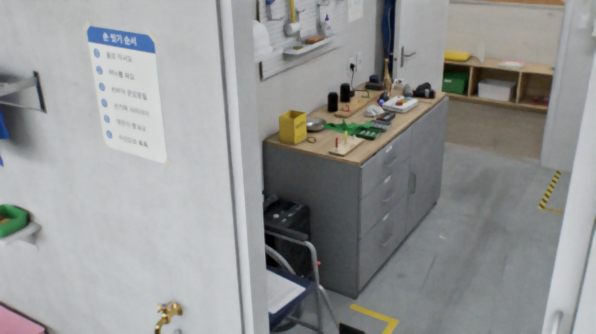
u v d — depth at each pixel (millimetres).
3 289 2931
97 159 2082
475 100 6244
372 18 4083
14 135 2335
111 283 2338
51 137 2193
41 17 1963
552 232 3845
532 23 5965
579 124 4499
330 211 3121
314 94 3603
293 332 3022
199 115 1720
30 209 2482
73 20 1877
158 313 2228
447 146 5206
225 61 1609
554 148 4668
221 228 1849
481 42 6145
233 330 2008
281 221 2951
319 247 3259
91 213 2232
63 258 2479
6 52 2153
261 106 3139
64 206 2322
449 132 5511
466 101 6303
